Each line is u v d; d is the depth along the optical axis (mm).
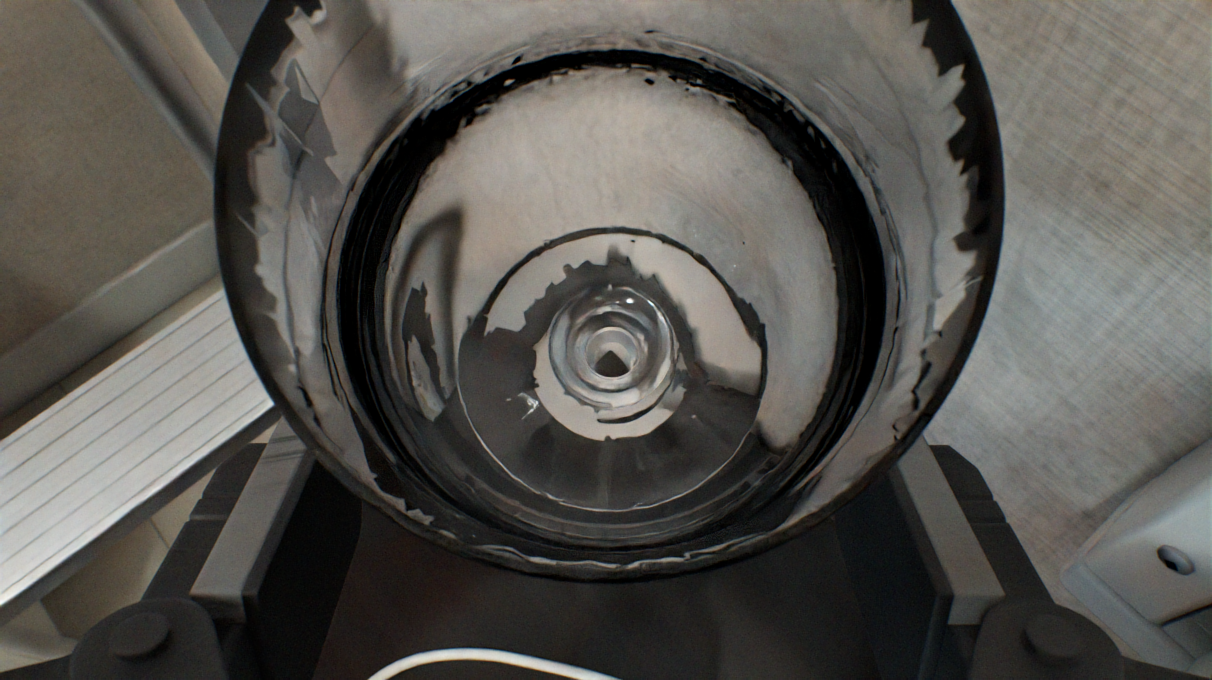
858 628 307
